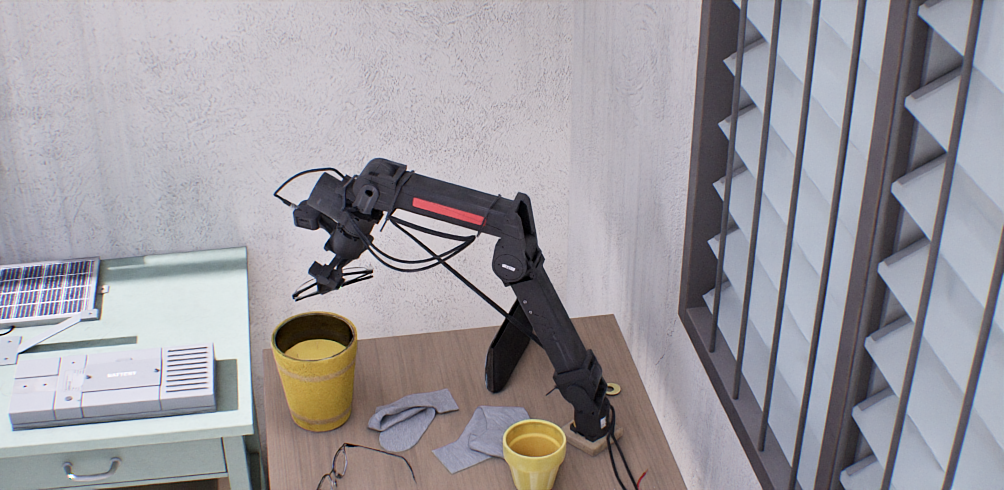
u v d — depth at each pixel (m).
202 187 3.026
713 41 2.053
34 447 2.525
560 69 3.028
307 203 2.259
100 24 2.781
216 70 2.884
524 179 3.161
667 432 2.505
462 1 2.901
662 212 2.401
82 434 2.548
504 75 3.012
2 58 2.778
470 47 2.962
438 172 3.112
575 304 3.254
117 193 2.995
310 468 2.326
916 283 1.521
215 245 3.110
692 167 2.193
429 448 2.373
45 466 2.588
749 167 2.154
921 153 1.504
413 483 2.296
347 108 2.987
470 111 3.044
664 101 2.319
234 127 2.962
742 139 2.140
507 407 2.444
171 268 3.038
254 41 2.865
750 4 1.958
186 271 3.027
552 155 3.141
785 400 2.100
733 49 2.066
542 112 3.077
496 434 2.393
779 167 2.119
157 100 2.895
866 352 1.663
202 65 2.872
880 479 1.771
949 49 1.438
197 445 2.623
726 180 2.038
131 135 2.927
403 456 2.355
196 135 2.956
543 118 3.086
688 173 2.219
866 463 1.735
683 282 2.310
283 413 2.452
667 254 2.395
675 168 2.292
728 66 2.037
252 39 2.862
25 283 2.956
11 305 2.883
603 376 2.546
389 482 2.298
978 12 1.236
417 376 2.546
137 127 2.920
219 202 3.053
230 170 3.016
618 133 2.667
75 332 2.828
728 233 2.216
